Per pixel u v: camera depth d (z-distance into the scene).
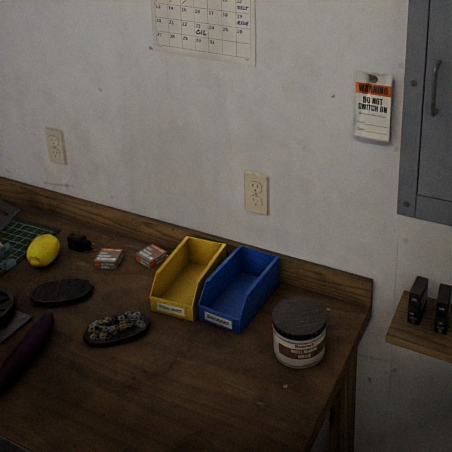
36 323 1.296
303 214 1.421
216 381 1.197
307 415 1.119
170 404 1.147
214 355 1.262
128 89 1.547
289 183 1.413
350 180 1.338
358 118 1.266
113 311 1.393
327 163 1.351
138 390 1.179
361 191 1.334
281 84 1.343
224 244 1.499
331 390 1.173
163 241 1.621
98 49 1.552
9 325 1.343
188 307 1.349
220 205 1.526
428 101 1.068
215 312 1.331
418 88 1.069
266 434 1.083
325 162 1.353
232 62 1.381
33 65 1.675
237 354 1.263
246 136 1.427
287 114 1.359
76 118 1.662
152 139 1.561
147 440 1.075
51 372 1.225
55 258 1.588
